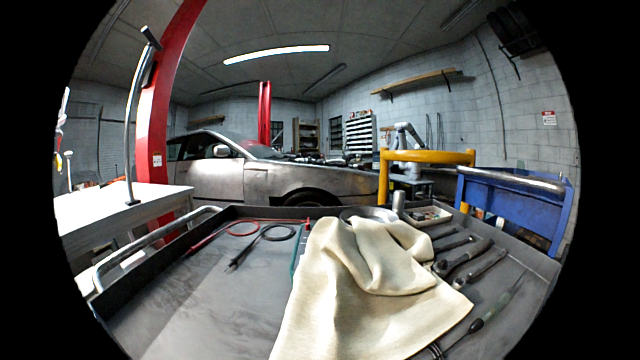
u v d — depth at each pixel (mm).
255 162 1440
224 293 149
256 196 1419
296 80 4174
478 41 801
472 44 980
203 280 161
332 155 5587
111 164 1409
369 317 117
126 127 207
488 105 1201
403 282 150
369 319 115
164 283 116
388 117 3336
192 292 128
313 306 131
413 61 2368
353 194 1415
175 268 161
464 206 692
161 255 149
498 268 95
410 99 2715
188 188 532
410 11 1115
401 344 67
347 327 102
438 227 313
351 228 293
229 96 4680
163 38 514
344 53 2742
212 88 3755
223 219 387
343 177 1427
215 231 331
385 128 3445
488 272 104
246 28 1681
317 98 5882
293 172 1425
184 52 1673
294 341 87
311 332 99
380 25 1665
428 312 98
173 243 188
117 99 1227
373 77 3498
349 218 375
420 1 821
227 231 335
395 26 1591
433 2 717
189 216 309
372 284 143
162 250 155
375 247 229
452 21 854
